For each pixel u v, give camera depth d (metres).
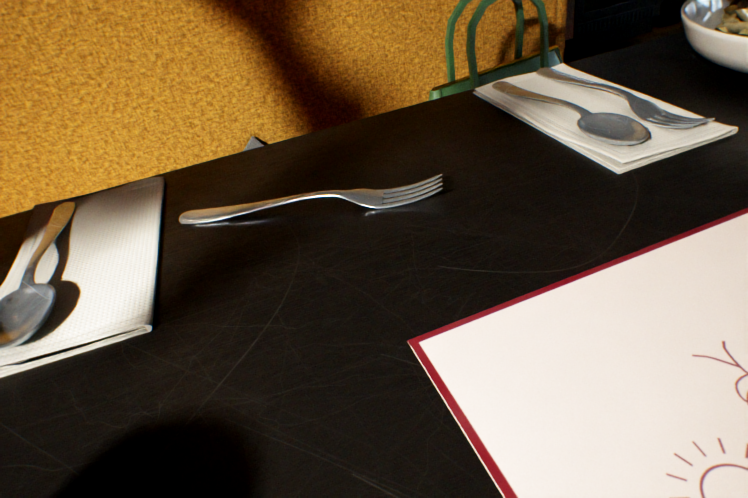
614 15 2.607
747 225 0.296
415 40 0.970
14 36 0.766
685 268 0.275
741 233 0.291
